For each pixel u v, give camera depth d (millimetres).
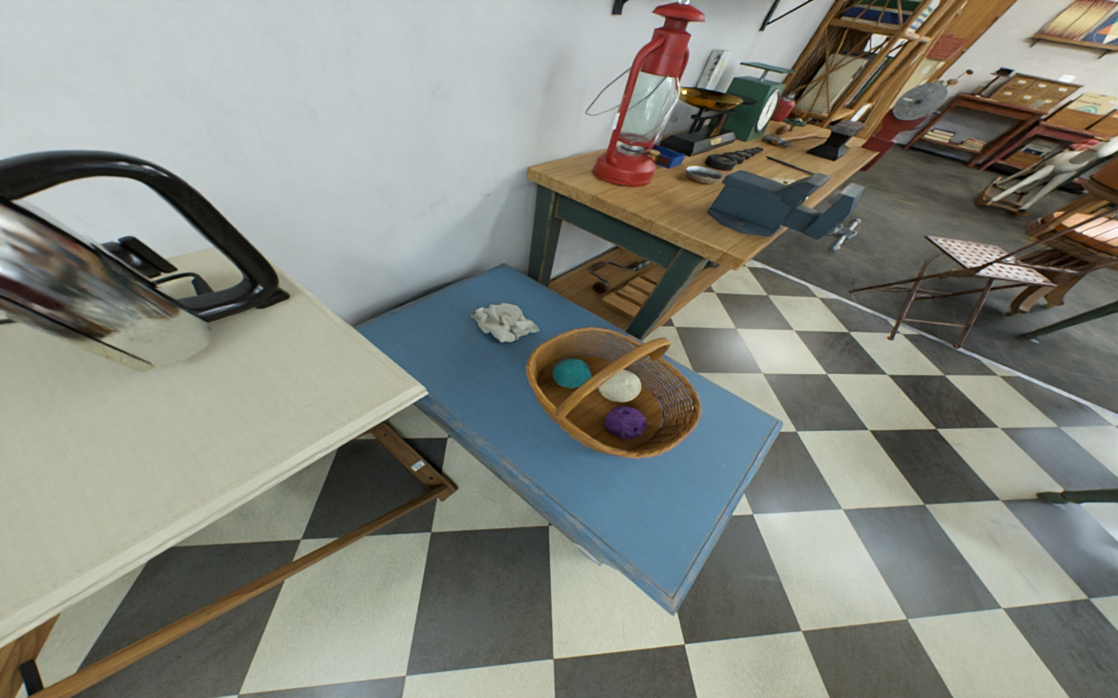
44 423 247
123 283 234
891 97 2673
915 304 1905
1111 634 892
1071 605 928
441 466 979
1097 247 1589
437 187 675
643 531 505
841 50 1647
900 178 3624
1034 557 1006
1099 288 2341
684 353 1416
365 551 820
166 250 454
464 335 729
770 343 1525
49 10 282
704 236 650
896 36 1240
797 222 651
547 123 748
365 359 319
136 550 206
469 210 782
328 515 862
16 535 202
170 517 218
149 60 333
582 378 612
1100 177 1558
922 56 2634
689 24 824
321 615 733
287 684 659
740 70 1171
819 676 763
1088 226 1645
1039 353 1725
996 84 4072
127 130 356
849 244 2340
